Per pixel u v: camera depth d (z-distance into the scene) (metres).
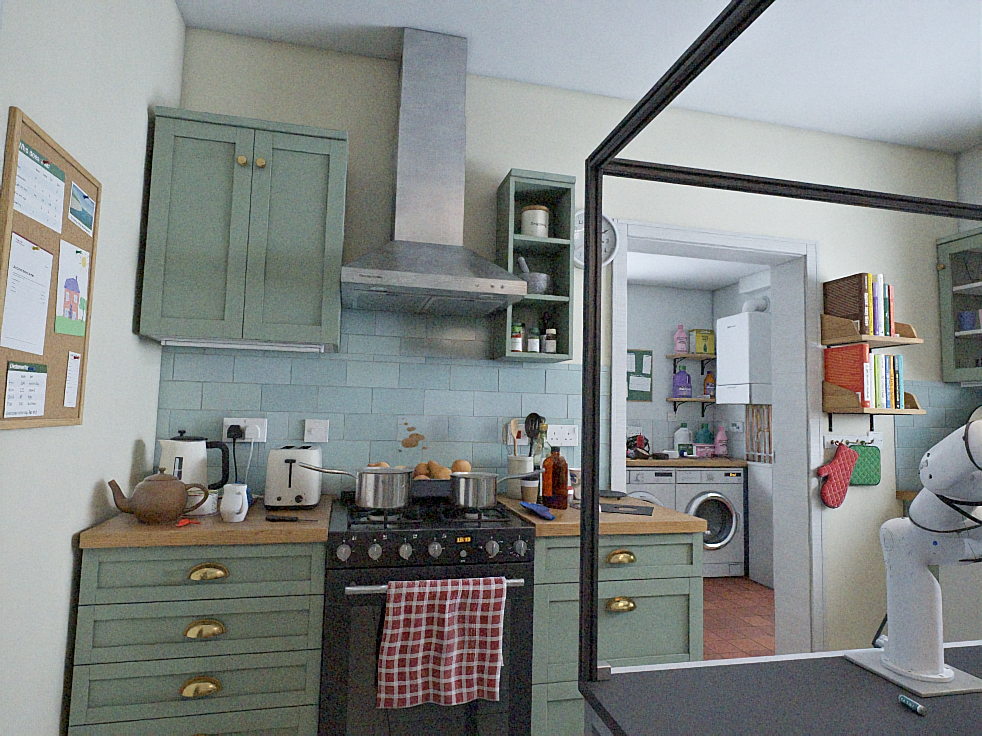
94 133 1.477
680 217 2.641
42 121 1.232
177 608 1.512
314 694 1.575
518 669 1.687
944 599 2.582
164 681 1.499
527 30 2.165
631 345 5.103
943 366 2.918
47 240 1.253
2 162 1.099
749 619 3.595
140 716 1.474
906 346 2.893
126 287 1.734
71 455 1.433
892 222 2.930
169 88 2.041
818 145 2.855
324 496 2.155
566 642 1.760
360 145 2.318
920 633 1.197
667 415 5.136
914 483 2.838
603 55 2.304
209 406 2.112
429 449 2.290
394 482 1.718
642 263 4.442
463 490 1.787
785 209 2.781
